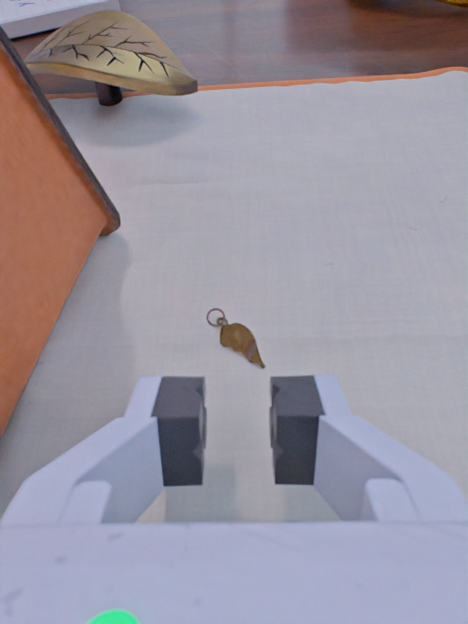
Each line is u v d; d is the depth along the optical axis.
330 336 0.132
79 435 0.118
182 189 0.174
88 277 0.151
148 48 0.194
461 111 0.191
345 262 0.148
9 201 0.111
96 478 0.071
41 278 0.122
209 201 0.170
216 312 0.139
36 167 0.120
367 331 0.132
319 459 0.085
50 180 0.125
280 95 0.210
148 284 0.147
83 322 0.139
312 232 0.157
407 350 0.127
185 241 0.158
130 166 0.185
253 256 0.152
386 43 0.235
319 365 0.126
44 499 0.063
